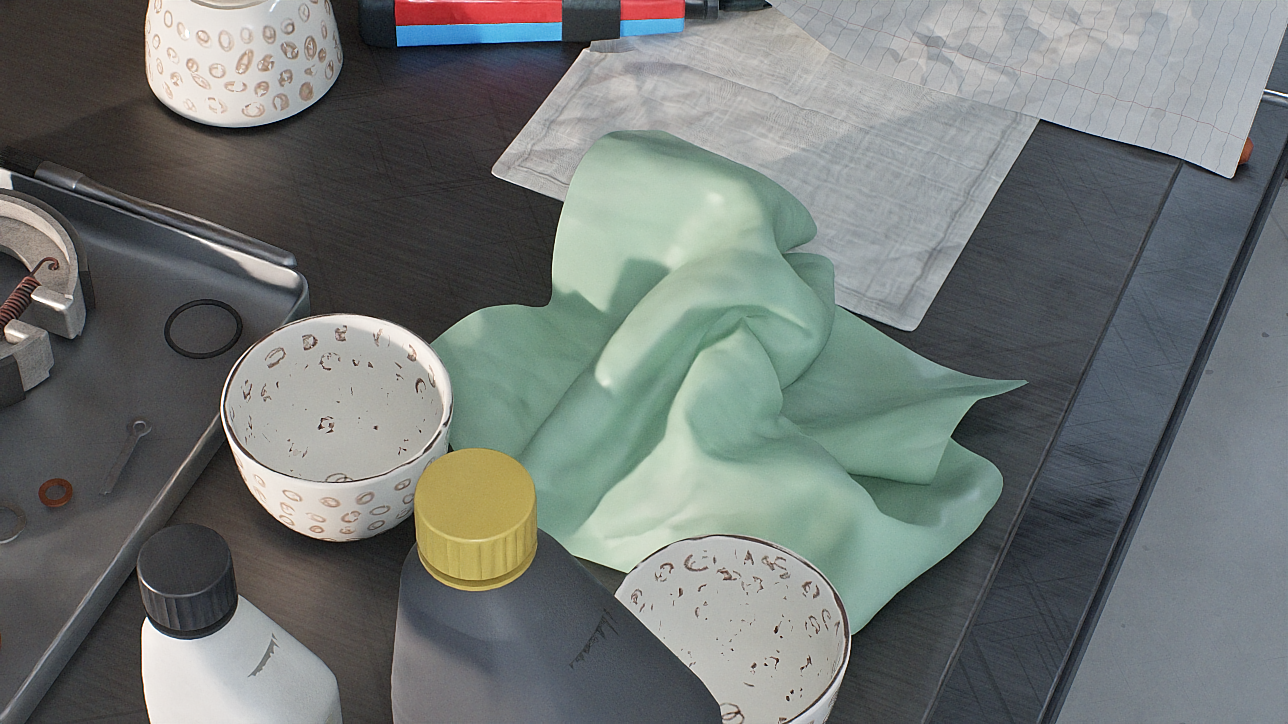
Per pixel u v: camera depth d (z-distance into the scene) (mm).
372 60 1295
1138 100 1284
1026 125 1272
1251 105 1288
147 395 1160
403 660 863
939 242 1224
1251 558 2179
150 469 1134
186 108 1260
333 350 1128
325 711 956
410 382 1127
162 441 1144
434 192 1241
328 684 959
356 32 1307
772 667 1068
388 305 1197
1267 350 2319
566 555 855
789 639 1063
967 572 1109
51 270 1181
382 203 1236
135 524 1116
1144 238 1229
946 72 1293
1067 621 1892
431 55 1298
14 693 1063
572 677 843
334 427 1142
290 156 1254
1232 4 1327
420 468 1074
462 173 1249
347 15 1315
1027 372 1177
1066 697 2093
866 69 1294
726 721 1056
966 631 1092
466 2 1281
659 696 863
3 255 1210
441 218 1230
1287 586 2162
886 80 1290
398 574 1104
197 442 1118
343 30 1308
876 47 1302
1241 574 2169
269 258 1204
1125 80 1293
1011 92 1285
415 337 1110
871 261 1216
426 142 1261
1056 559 1926
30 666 1071
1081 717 2081
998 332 1192
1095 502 1959
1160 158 1261
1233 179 2167
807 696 1054
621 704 853
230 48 1236
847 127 1269
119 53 1296
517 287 1205
